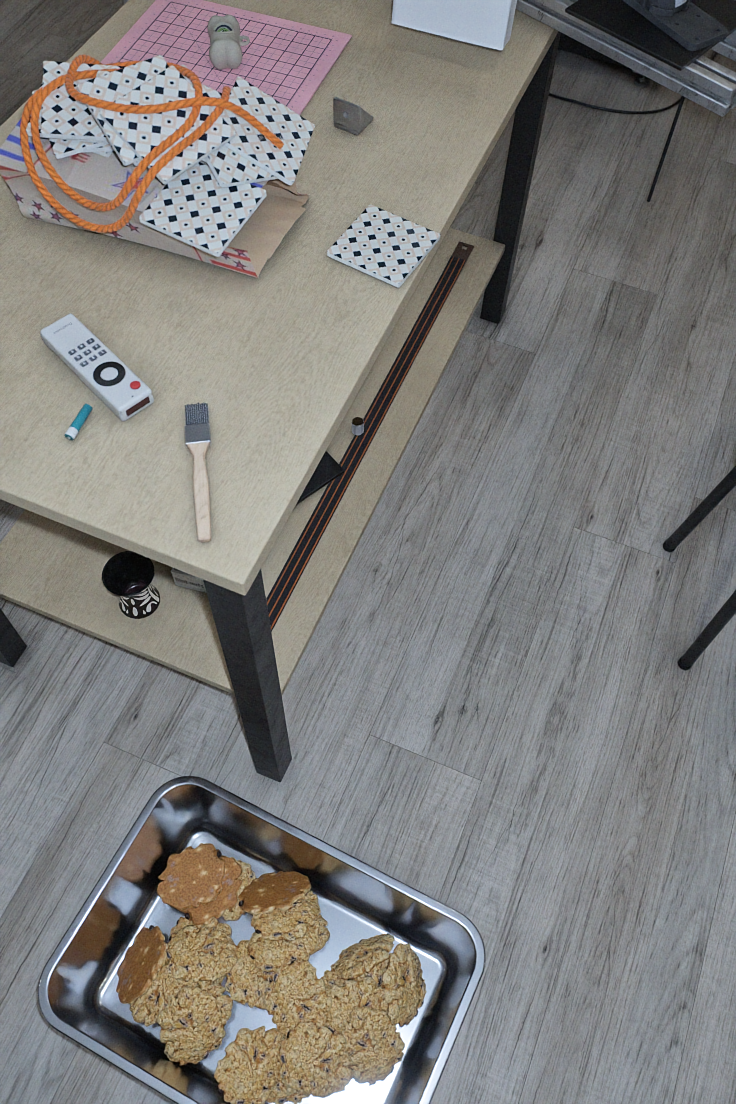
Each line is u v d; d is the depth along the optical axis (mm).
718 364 2019
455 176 1186
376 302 1069
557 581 1734
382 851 1476
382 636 1668
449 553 1759
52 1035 1332
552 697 1617
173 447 957
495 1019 1358
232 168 998
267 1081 1258
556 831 1499
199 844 1427
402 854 1475
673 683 1636
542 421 1926
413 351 1721
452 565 1746
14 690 1597
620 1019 1362
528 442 1897
